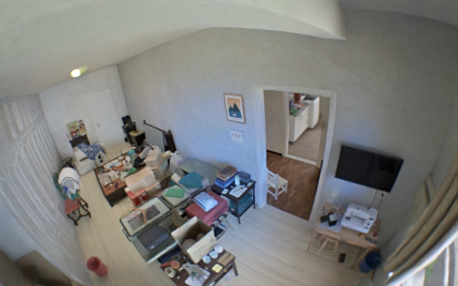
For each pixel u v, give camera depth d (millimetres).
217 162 3393
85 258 1971
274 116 4168
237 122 2596
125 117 6090
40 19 76
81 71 2742
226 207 2444
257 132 2428
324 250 1971
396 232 1311
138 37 1814
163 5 182
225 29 2111
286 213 2810
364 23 1068
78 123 4875
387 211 1416
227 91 2526
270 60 1897
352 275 1437
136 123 6101
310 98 5628
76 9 100
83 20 132
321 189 2027
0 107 1100
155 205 2351
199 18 307
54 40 141
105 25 184
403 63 950
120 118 6179
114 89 5779
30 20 66
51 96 4045
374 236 1297
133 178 2717
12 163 1168
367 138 1443
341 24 997
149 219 2119
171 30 1925
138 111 5460
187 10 232
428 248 388
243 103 2393
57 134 4411
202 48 2515
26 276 604
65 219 2289
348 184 1745
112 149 6004
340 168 1675
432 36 628
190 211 2283
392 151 1267
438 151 855
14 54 95
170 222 2172
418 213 854
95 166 4813
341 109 1556
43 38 114
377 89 1223
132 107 5793
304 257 1967
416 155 1065
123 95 6098
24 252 743
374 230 1380
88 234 2499
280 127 4168
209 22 368
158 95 4025
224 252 1712
